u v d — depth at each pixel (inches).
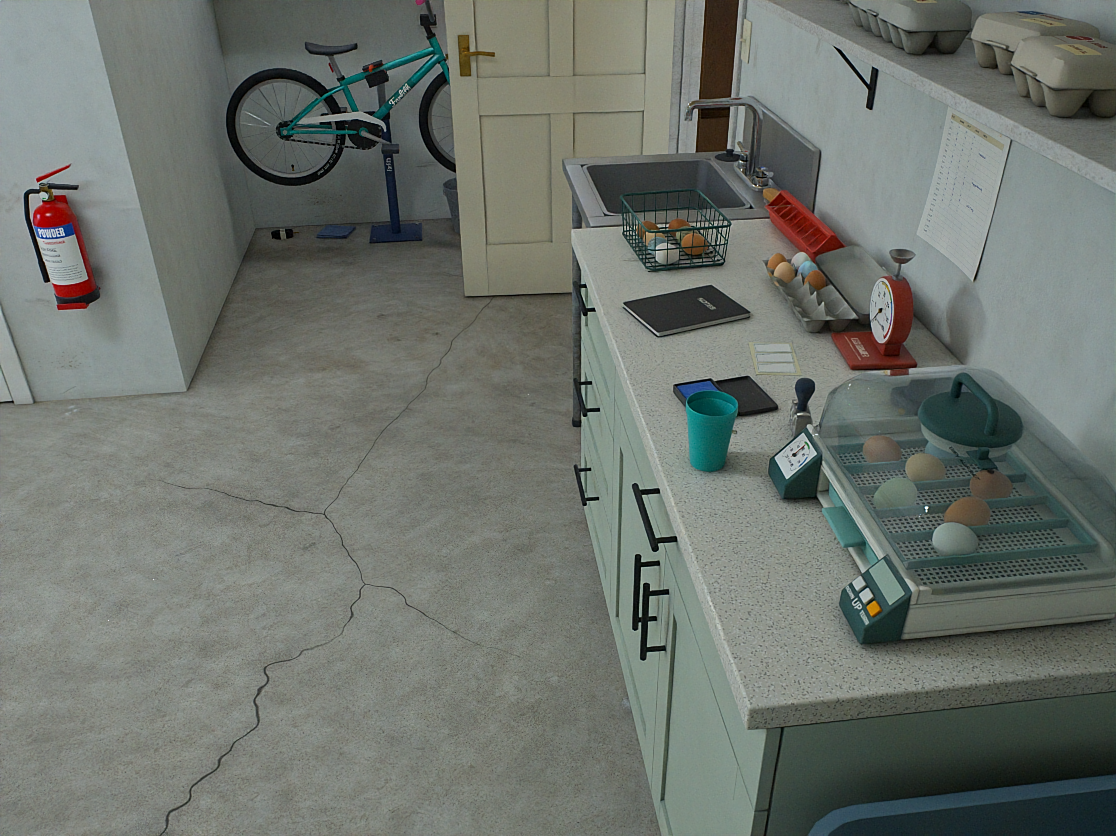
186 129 147.54
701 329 72.57
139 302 129.60
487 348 147.80
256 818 77.75
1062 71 42.68
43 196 116.26
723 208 95.54
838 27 64.54
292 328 154.46
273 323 156.11
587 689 89.04
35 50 111.98
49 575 103.54
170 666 92.04
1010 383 62.22
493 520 110.97
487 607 98.57
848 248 80.40
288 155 187.16
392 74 181.64
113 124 117.31
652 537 58.02
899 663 43.46
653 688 70.26
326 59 178.82
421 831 76.58
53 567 104.66
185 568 104.29
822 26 64.93
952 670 43.06
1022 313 60.32
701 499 54.21
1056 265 56.55
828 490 53.68
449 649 93.57
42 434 127.92
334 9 174.52
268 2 172.59
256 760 82.61
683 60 146.90
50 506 114.18
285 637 95.20
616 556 84.01
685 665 59.95
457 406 133.01
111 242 124.87
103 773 81.63
